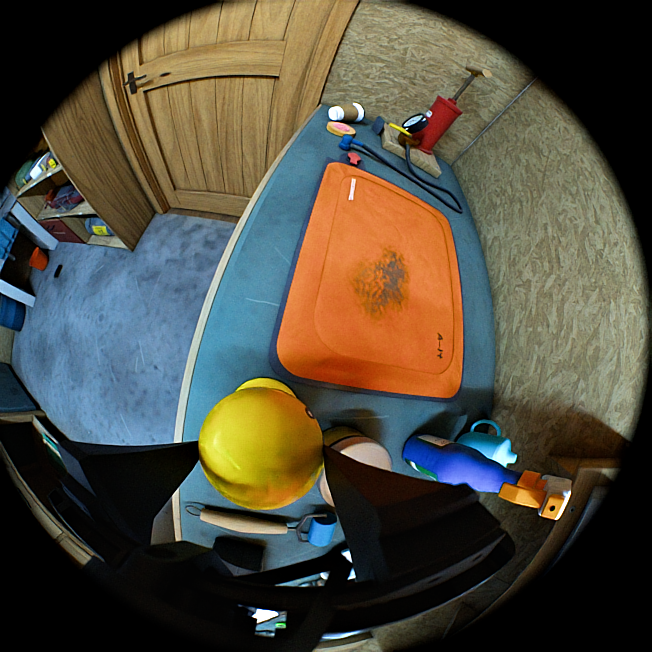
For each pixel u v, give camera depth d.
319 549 0.168
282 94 0.390
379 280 0.259
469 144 0.367
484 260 0.372
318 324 0.226
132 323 0.875
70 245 0.761
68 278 0.739
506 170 0.257
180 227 1.053
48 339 0.603
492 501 0.181
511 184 0.255
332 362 0.218
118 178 0.538
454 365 0.263
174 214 1.058
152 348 0.887
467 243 0.363
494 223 0.337
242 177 0.850
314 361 0.215
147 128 0.413
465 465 0.135
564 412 0.125
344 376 0.221
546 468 0.113
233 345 0.207
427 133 0.333
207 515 0.141
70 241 0.715
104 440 0.661
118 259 0.902
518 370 0.250
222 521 0.141
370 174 0.310
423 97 0.276
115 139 0.345
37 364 0.507
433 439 0.200
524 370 0.236
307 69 0.280
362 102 0.366
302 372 0.212
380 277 0.260
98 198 0.473
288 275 0.234
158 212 1.012
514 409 0.234
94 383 0.723
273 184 0.264
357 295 0.246
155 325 0.915
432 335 0.264
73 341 0.707
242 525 0.143
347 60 0.214
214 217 1.126
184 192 0.922
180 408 0.178
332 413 0.216
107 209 0.575
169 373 0.889
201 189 0.931
